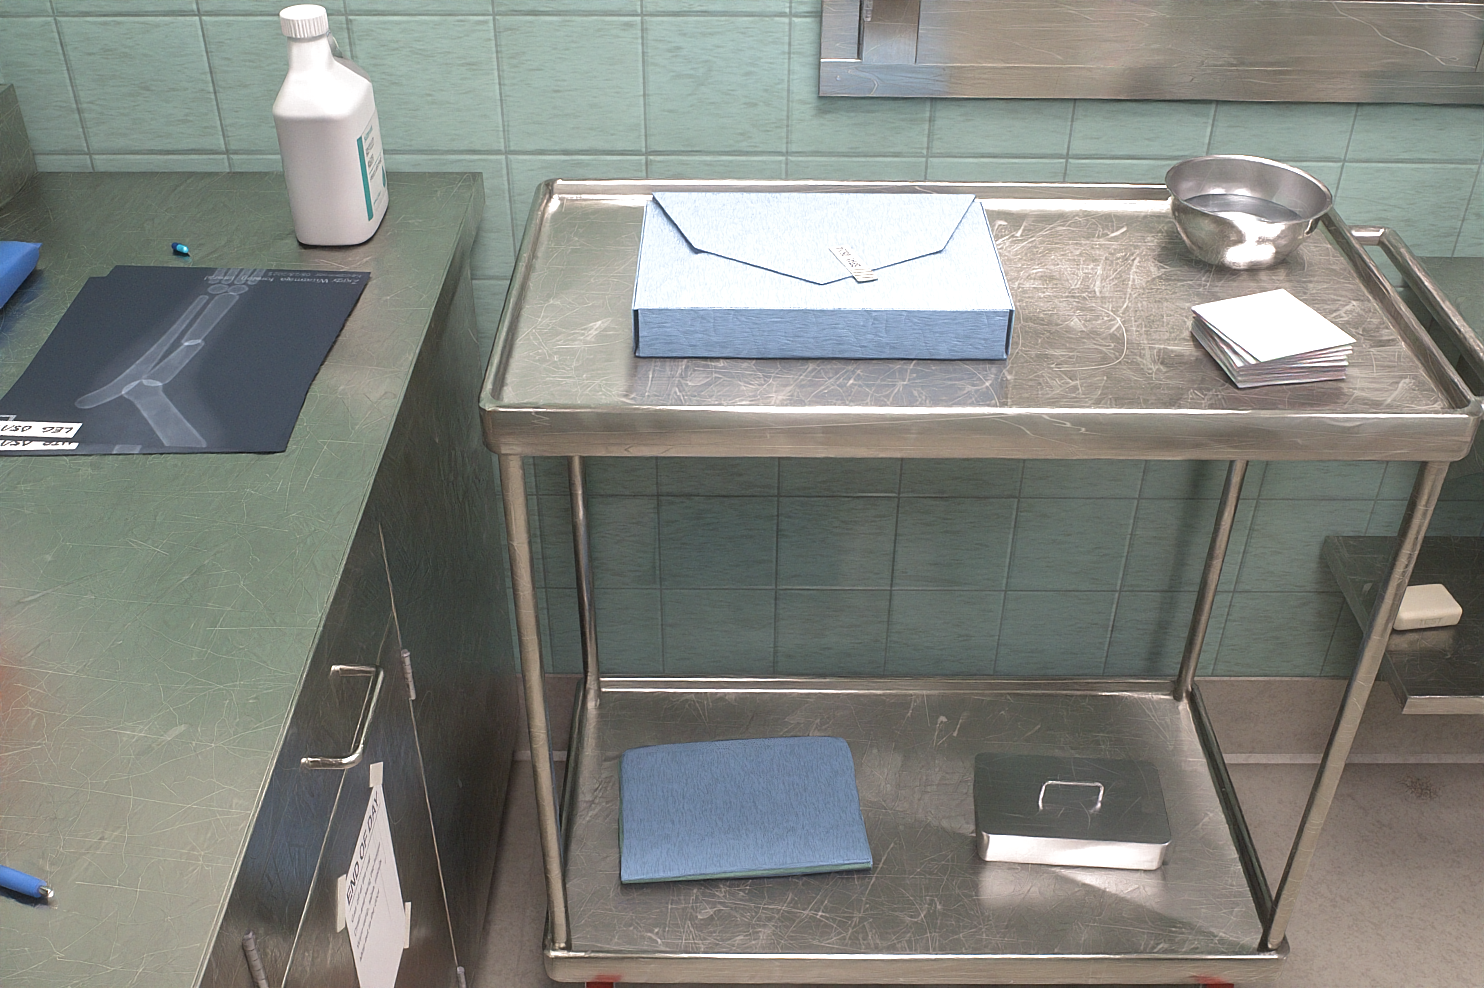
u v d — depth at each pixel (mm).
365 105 1416
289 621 993
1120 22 1481
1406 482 1852
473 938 1692
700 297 1299
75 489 1114
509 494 1275
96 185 1560
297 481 1124
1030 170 1609
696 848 1745
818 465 1839
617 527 1897
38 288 1373
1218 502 1871
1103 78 1535
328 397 1221
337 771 1111
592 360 1311
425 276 1394
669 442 1229
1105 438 1226
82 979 762
